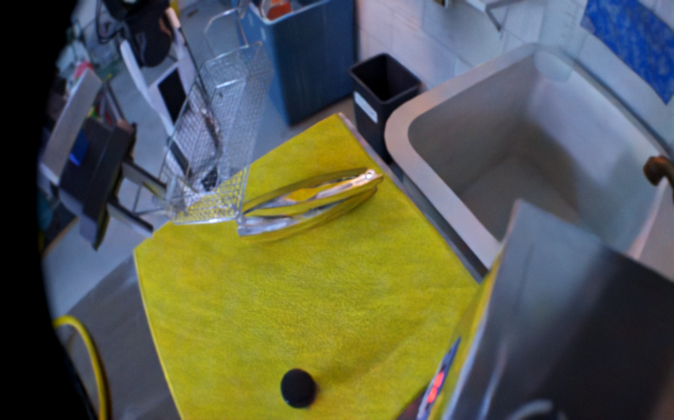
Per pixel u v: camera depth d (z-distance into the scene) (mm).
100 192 213
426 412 244
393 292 413
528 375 141
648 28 509
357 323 389
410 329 389
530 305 161
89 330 320
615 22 579
